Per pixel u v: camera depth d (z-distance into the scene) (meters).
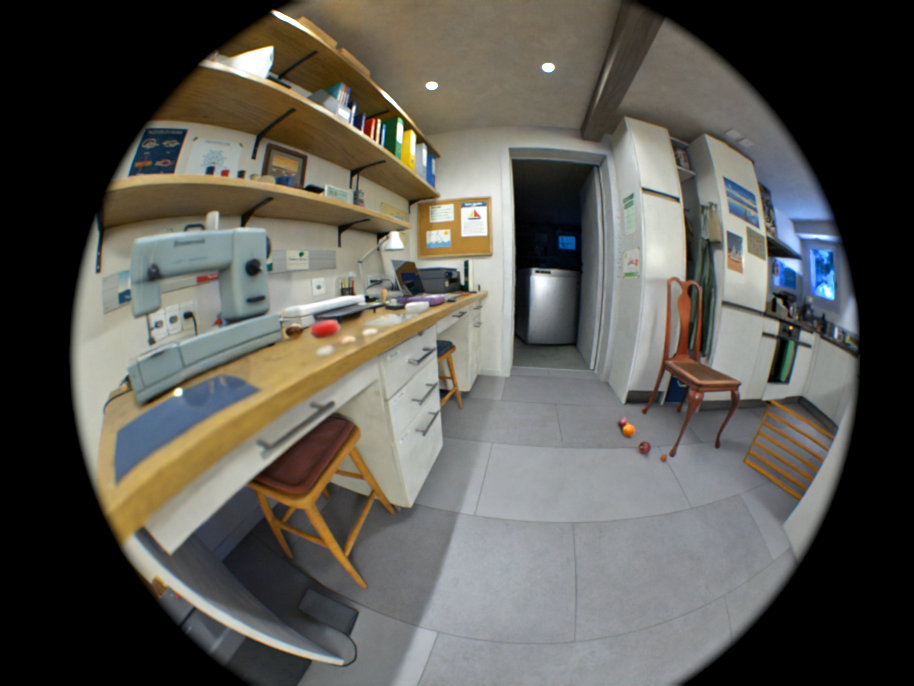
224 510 0.485
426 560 0.639
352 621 0.359
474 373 1.931
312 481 0.432
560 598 0.461
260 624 0.130
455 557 0.656
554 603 0.448
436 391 1.062
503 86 0.933
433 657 0.292
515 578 0.562
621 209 1.461
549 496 0.906
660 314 1.328
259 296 0.415
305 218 0.845
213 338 0.303
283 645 0.115
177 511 0.097
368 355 0.460
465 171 1.703
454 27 0.393
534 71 0.733
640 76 0.463
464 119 1.389
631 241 1.390
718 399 1.198
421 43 0.505
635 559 0.518
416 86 0.916
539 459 1.144
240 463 0.222
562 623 0.371
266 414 0.232
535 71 0.731
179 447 0.112
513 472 1.071
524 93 0.988
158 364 0.178
